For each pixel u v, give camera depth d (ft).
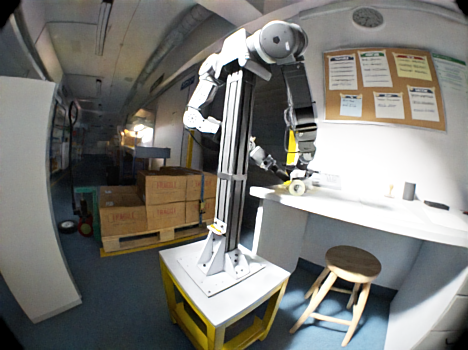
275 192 1.905
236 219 1.583
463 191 1.059
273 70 5.710
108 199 3.803
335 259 1.935
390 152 2.401
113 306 1.771
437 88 1.325
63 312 0.997
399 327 0.936
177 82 9.228
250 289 1.332
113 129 41.222
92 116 24.693
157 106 11.570
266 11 3.746
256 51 1.194
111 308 1.707
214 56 1.633
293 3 3.043
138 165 11.725
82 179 9.716
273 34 0.999
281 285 1.522
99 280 2.214
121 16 4.784
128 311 1.811
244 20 4.224
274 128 5.755
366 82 2.564
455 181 1.248
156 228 4.280
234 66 1.424
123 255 3.331
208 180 5.410
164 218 4.441
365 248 2.533
